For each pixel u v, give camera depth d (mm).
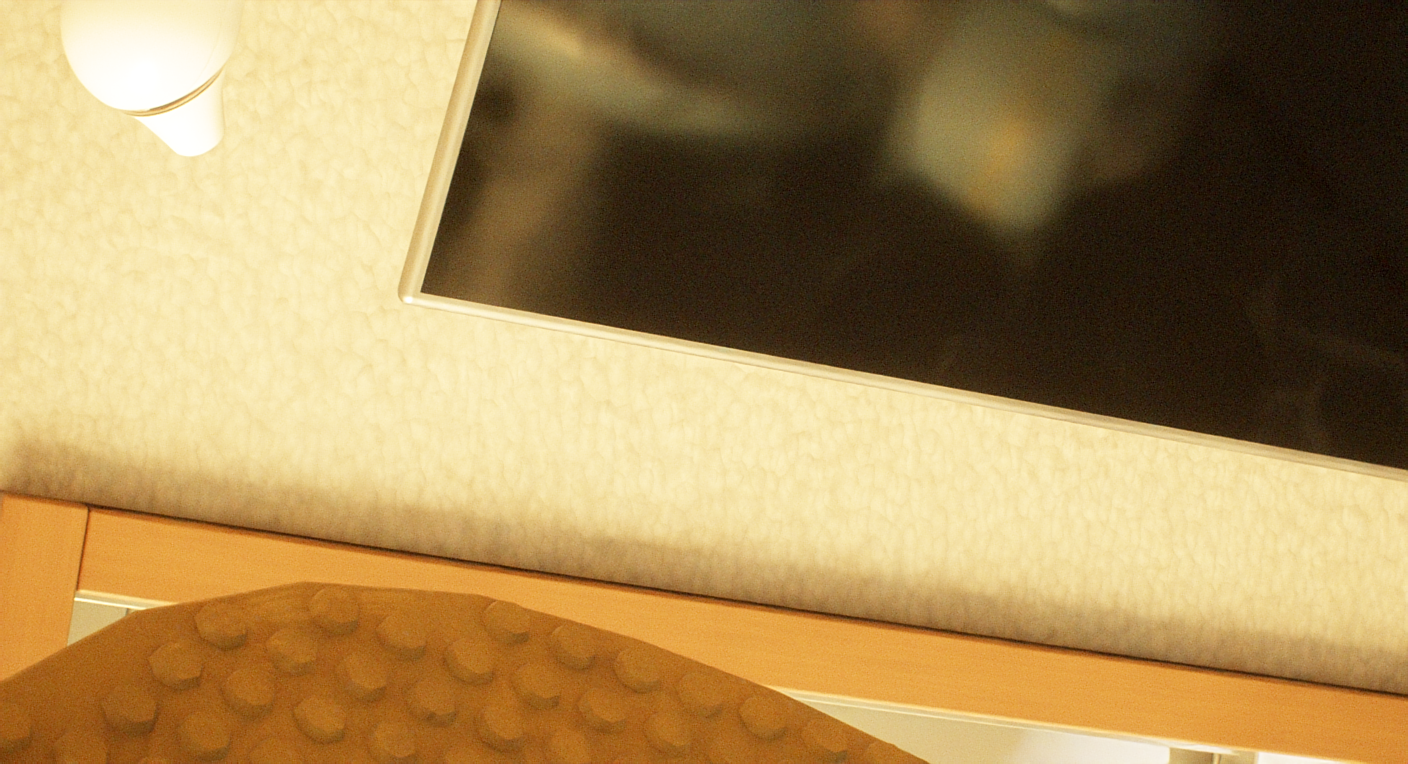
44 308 791
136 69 689
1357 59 787
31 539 783
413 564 820
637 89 718
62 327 793
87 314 795
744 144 732
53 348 792
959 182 757
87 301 795
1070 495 900
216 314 807
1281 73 780
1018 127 758
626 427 850
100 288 796
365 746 174
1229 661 922
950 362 772
